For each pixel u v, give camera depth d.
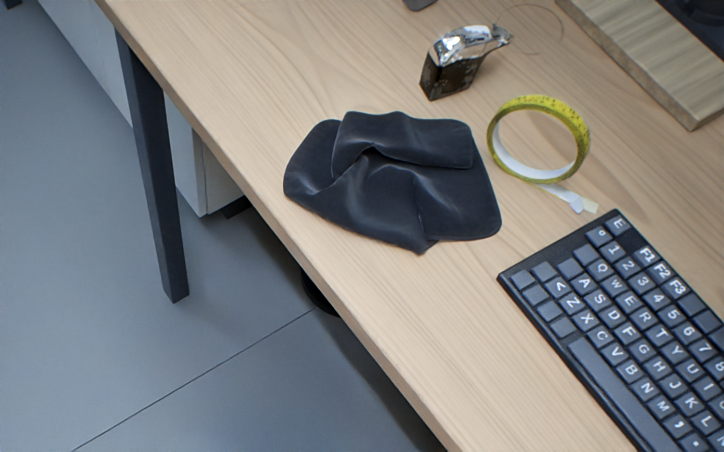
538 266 0.707
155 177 1.204
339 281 0.727
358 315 0.714
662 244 0.731
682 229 0.736
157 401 1.490
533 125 0.786
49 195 1.667
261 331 1.535
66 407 1.487
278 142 0.788
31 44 1.822
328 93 0.809
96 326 1.549
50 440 1.463
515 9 0.841
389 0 0.852
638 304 0.688
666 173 0.760
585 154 0.701
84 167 1.692
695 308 0.682
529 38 0.826
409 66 0.818
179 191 1.663
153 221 1.337
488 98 0.800
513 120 0.789
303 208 0.758
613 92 0.797
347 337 1.525
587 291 0.696
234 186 1.530
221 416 1.471
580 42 0.822
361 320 0.712
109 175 1.682
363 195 0.757
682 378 0.666
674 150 0.769
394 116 0.783
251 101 0.808
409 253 0.736
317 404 1.475
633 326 0.686
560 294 0.696
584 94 0.797
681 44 0.793
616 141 0.775
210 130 0.796
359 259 0.735
